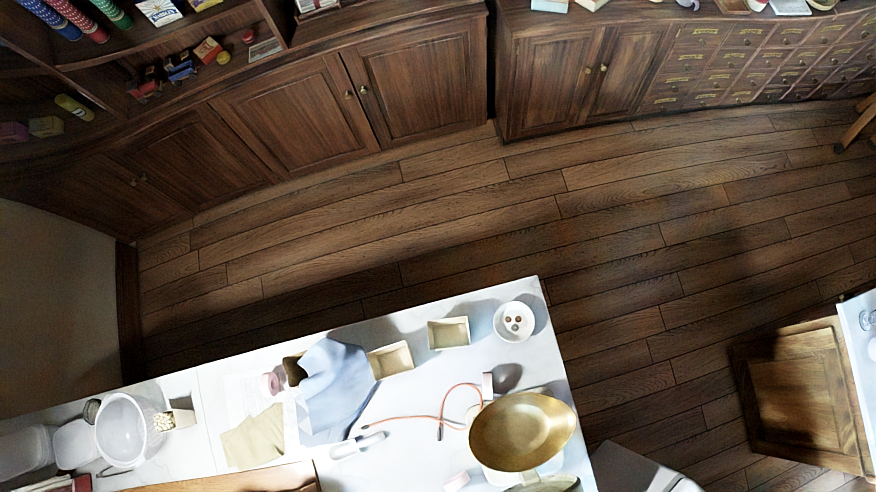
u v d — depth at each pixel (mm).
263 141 1759
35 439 1036
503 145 2263
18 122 1304
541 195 2211
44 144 1287
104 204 1641
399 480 1108
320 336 1176
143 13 1079
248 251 2154
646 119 2306
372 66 1537
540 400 1007
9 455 1025
